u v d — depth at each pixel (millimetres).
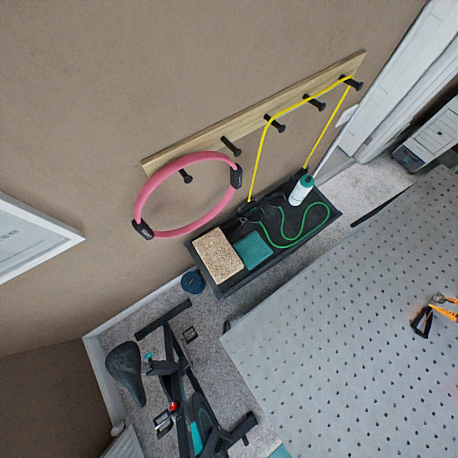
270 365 856
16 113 309
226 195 812
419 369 851
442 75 1430
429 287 962
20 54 266
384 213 1093
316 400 815
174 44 349
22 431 909
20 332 902
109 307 1325
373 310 928
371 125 1923
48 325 1009
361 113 1952
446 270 989
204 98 466
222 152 668
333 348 876
